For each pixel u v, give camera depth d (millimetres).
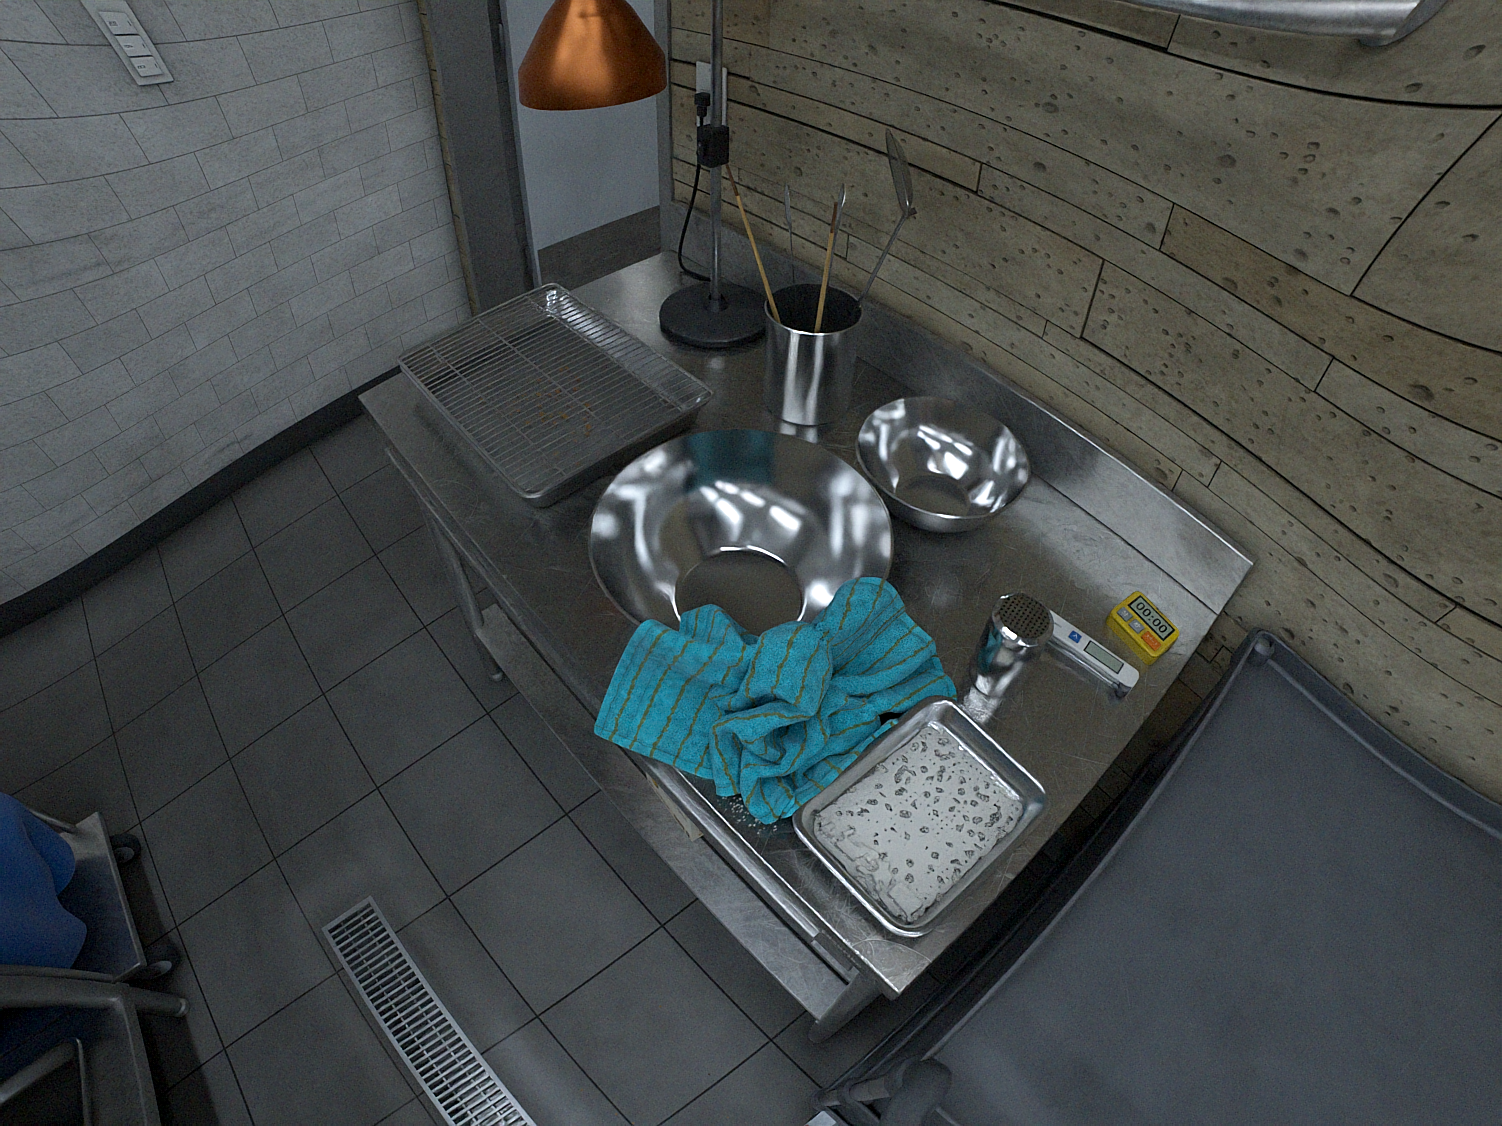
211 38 1352
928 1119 794
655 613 842
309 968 1302
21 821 1098
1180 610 880
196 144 1443
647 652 728
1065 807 730
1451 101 474
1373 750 742
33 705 1627
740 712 717
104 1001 1038
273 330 1907
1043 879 1270
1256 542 800
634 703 781
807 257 1151
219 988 1250
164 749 1576
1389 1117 529
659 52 760
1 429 1501
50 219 1354
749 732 694
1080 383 902
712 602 879
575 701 1486
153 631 1791
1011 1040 585
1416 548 632
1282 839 685
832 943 683
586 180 2209
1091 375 882
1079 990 609
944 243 939
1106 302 808
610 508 829
